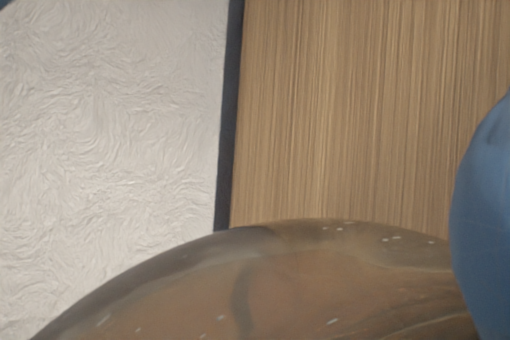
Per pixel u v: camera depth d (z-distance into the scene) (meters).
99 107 0.302
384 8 0.296
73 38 0.296
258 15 0.319
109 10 0.303
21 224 0.286
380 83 0.295
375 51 0.297
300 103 0.309
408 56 0.291
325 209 0.302
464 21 0.282
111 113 0.305
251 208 0.316
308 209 0.306
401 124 0.291
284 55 0.313
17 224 0.285
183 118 0.323
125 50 0.308
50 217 0.292
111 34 0.304
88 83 0.299
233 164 0.322
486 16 0.279
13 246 0.284
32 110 0.287
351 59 0.301
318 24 0.307
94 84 0.301
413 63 0.290
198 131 0.327
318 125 0.305
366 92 0.297
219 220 0.334
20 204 0.286
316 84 0.307
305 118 0.308
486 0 0.279
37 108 0.288
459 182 0.050
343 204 0.299
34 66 0.287
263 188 0.315
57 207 0.293
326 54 0.305
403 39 0.292
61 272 0.295
